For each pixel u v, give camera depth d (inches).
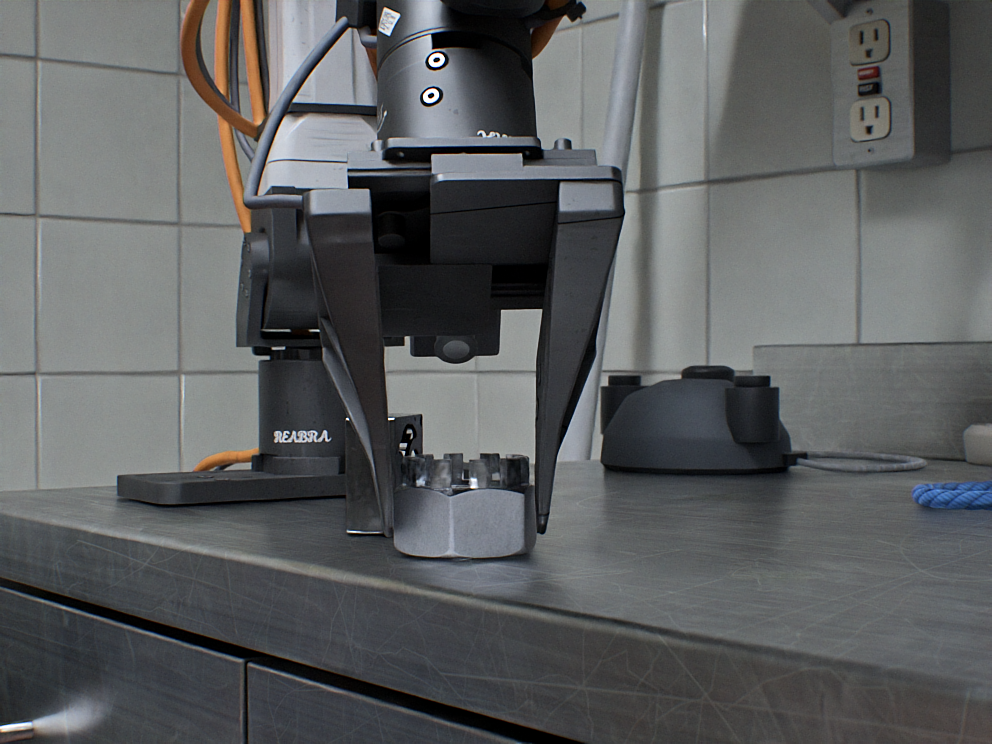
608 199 19.48
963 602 17.09
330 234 19.48
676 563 20.65
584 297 20.33
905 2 41.74
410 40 21.83
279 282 30.18
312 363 31.18
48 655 28.04
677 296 51.09
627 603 17.23
